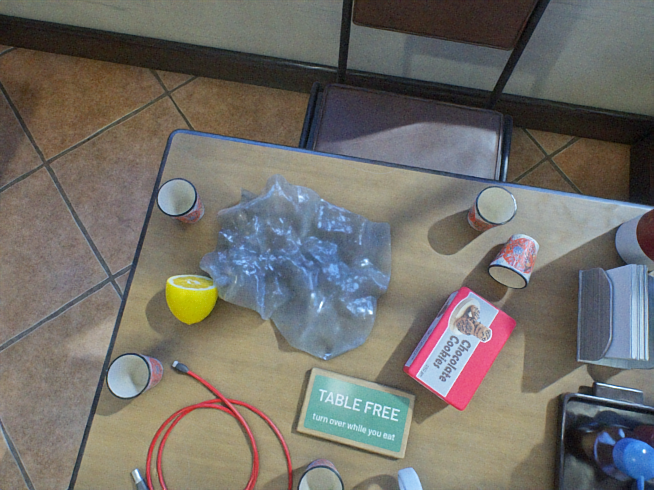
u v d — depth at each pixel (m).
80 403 1.225
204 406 0.537
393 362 0.557
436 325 0.524
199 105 1.438
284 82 1.408
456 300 0.527
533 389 0.550
